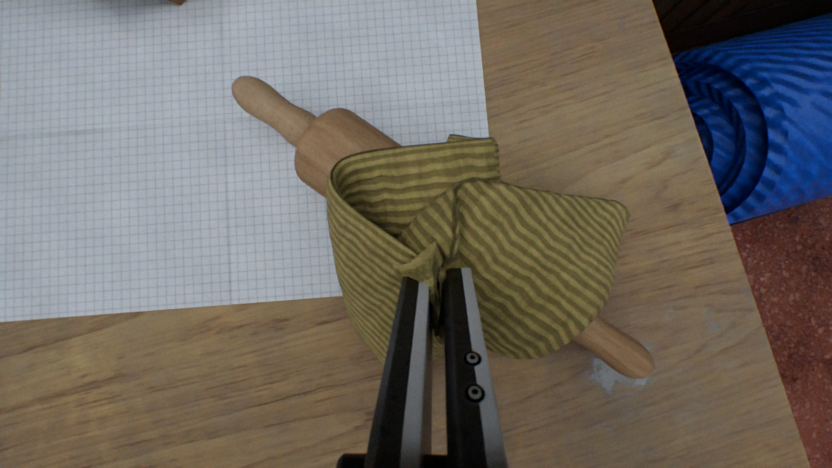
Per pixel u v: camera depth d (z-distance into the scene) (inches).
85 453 6.03
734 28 39.15
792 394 38.90
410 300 3.12
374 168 4.33
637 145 6.45
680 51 41.79
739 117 16.51
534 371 6.14
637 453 6.03
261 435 6.05
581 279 4.37
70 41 6.58
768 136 15.34
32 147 6.42
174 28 6.60
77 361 6.15
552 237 4.47
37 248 6.28
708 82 17.61
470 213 4.16
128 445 6.04
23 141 6.43
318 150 4.75
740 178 17.36
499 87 6.53
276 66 6.54
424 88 6.51
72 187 6.36
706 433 6.06
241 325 6.20
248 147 6.42
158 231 6.30
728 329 6.19
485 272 4.18
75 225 6.31
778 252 40.14
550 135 6.46
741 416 6.08
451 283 3.36
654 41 6.60
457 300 3.07
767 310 39.65
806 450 38.42
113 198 6.35
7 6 6.63
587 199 5.00
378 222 4.67
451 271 3.60
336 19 6.61
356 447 6.04
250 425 6.07
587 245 4.66
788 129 14.77
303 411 6.09
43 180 6.37
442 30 6.59
